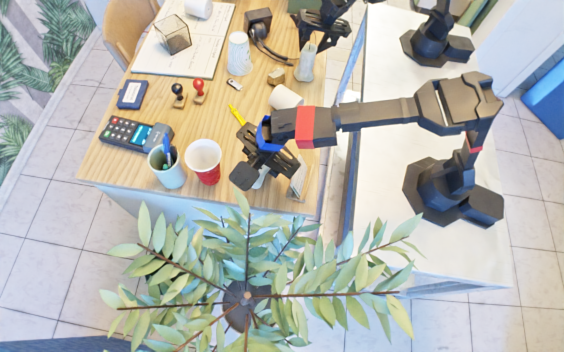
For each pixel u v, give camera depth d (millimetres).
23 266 1234
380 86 951
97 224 1355
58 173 1444
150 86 807
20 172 1419
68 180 1433
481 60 1760
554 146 1852
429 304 1338
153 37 878
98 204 1398
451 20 895
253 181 542
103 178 678
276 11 996
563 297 1401
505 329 1311
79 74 1733
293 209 691
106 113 757
